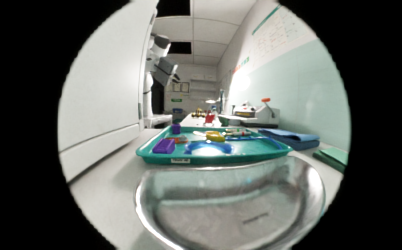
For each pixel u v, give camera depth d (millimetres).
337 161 88
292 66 426
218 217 64
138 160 140
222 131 374
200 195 80
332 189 50
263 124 561
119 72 125
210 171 82
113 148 130
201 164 150
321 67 227
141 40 157
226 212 68
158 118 676
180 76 2694
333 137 216
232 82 1527
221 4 638
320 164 120
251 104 982
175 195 77
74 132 55
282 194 79
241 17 818
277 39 477
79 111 61
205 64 2638
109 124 120
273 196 80
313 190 51
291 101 487
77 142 60
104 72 91
